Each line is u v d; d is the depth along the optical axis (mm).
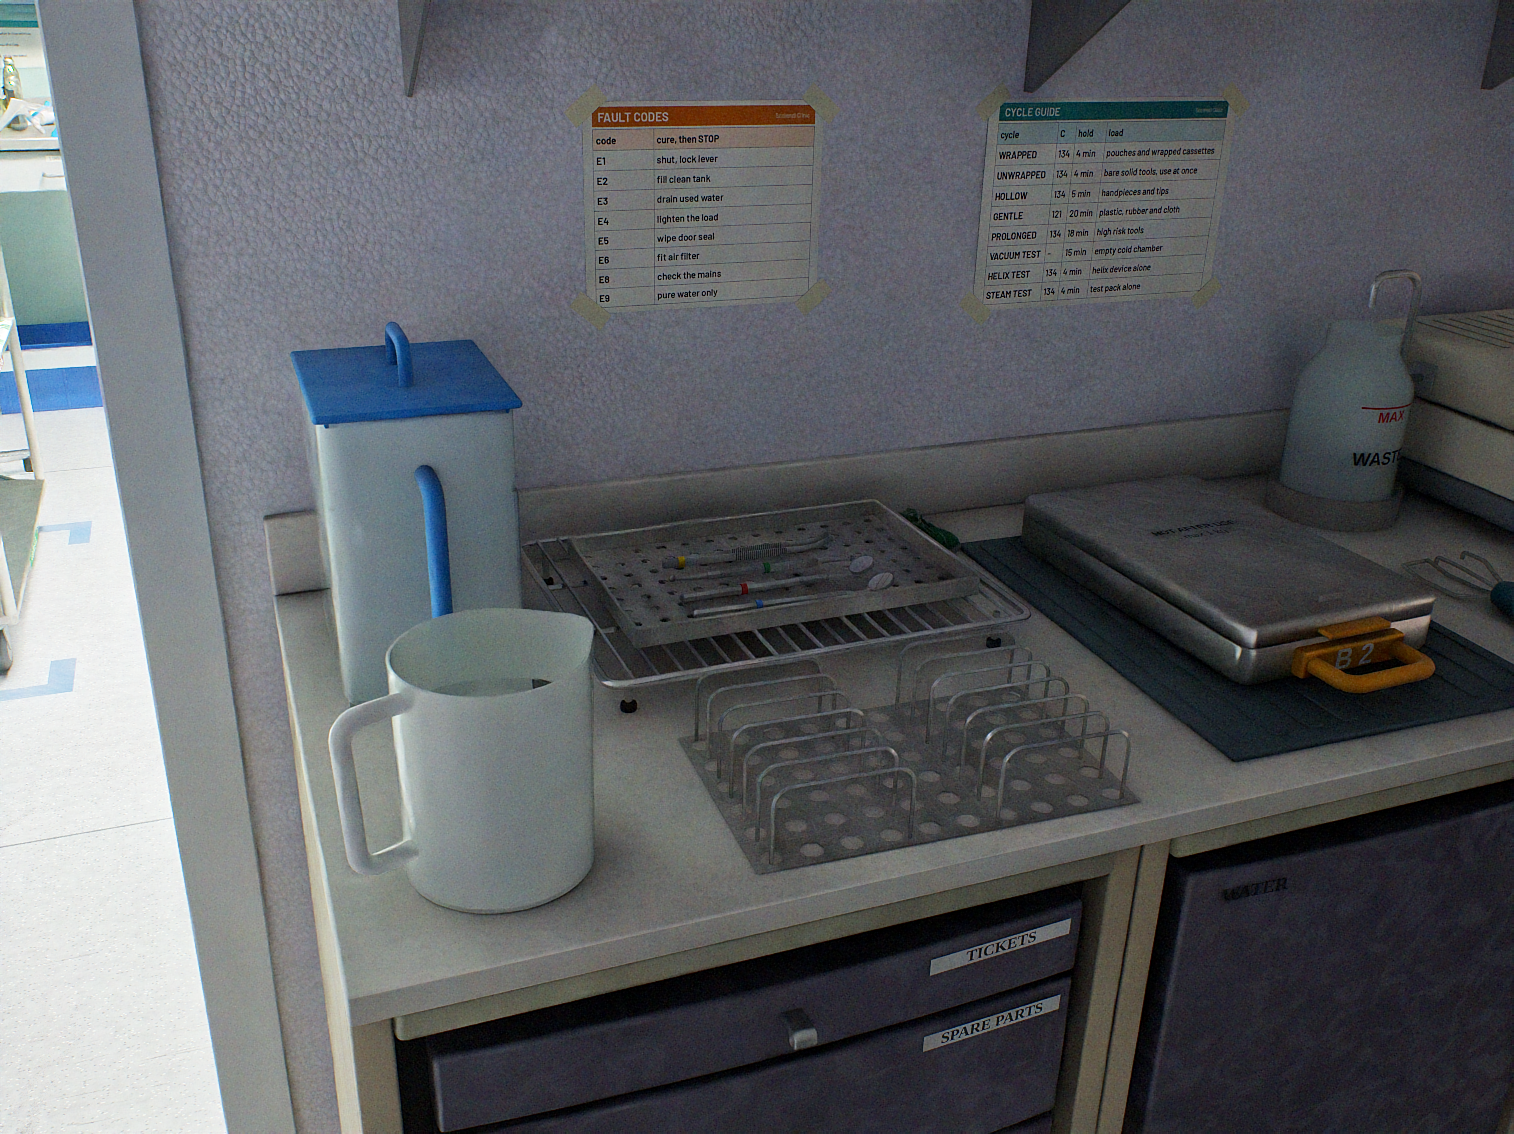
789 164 1186
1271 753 954
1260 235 1398
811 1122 873
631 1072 804
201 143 1017
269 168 1040
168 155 1012
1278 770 938
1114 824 873
